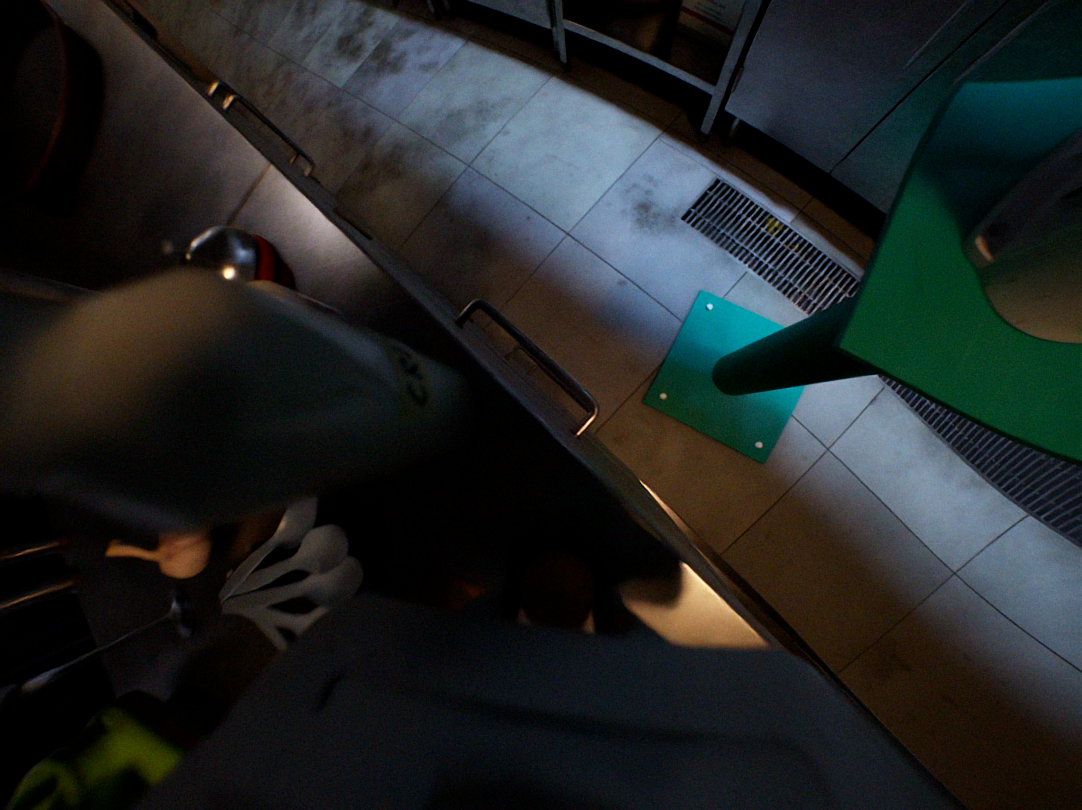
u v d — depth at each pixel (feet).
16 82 1.378
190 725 0.709
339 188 4.279
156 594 0.878
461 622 0.354
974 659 2.236
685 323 2.995
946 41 1.370
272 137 4.824
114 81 1.143
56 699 2.985
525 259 3.483
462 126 3.777
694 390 2.957
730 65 2.158
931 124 0.776
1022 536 2.183
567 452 0.542
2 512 2.560
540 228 3.451
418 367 0.399
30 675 2.991
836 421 2.645
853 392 2.610
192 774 0.187
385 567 0.632
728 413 2.870
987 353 0.716
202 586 0.803
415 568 0.613
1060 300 0.624
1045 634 2.135
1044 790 2.136
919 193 0.767
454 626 0.346
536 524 0.552
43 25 1.286
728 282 2.934
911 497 2.434
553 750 0.213
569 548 0.536
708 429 2.912
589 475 0.531
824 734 0.206
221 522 0.197
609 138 3.278
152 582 0.885
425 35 4.042
